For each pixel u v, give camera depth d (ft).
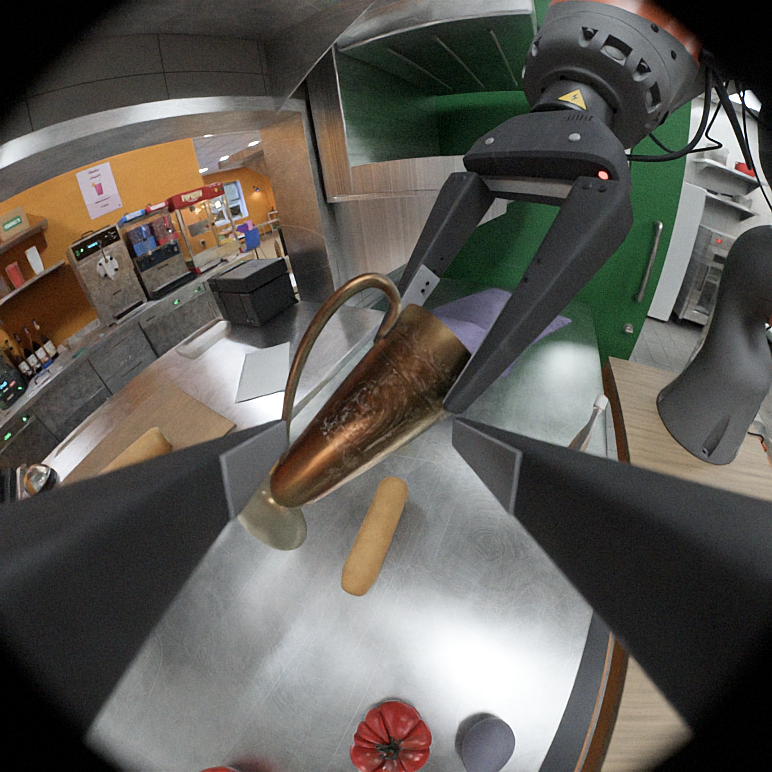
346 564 1.137
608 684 0.618
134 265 5.190
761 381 0.795
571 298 0.354
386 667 0.870
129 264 4.812
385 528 1.246
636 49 0.176
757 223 4.271
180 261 6.158
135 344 5.220
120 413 1.623
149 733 0.482
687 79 0.204
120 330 4.793
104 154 0.784
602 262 0.326
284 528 0.504
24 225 2.687
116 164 4.357
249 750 0.544
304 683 0.818
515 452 0.219
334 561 1.271
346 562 1.150
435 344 0.424
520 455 0.216
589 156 0.273
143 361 5.496
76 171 3.522
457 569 1.179
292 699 0.757
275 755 0.543
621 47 0.190
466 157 0.467
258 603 1.104
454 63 1.337
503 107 2.271
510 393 2.020
